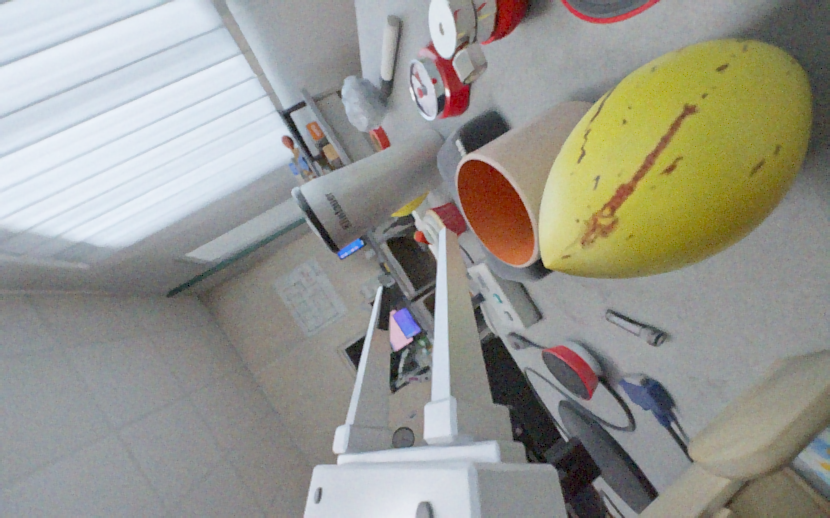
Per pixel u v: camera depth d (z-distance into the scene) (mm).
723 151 71
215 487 2011
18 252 1281
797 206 113
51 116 913
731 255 143
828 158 100
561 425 573
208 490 1952
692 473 205
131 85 962
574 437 475
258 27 1096
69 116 938
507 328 530
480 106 248
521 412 867
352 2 1218
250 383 3066
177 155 1305
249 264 3215
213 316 3148
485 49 208
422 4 241
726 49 80
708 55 80
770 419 115
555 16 153
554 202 99
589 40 145
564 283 285
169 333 2439
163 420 1947
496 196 215
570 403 446
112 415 1681
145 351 2128
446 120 310
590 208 87
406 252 3407
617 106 88
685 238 81
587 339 306
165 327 2437
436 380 96
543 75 179
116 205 1358
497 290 373
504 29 163
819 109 96
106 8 768
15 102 831
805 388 117
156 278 2326
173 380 2204
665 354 219
